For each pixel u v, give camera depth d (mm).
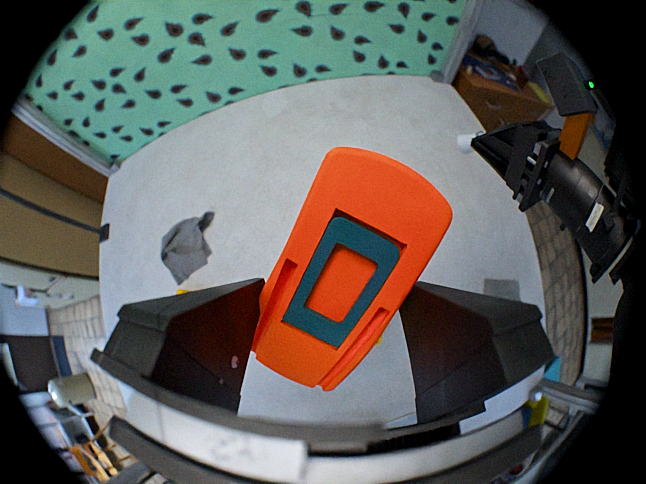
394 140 458
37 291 526
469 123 459
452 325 59
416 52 413
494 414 286
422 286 93
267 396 365
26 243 327
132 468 199
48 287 618
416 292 95
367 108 486
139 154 541
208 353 64
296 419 349
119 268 457
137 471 198
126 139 473
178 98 435
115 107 338
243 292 101
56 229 569
